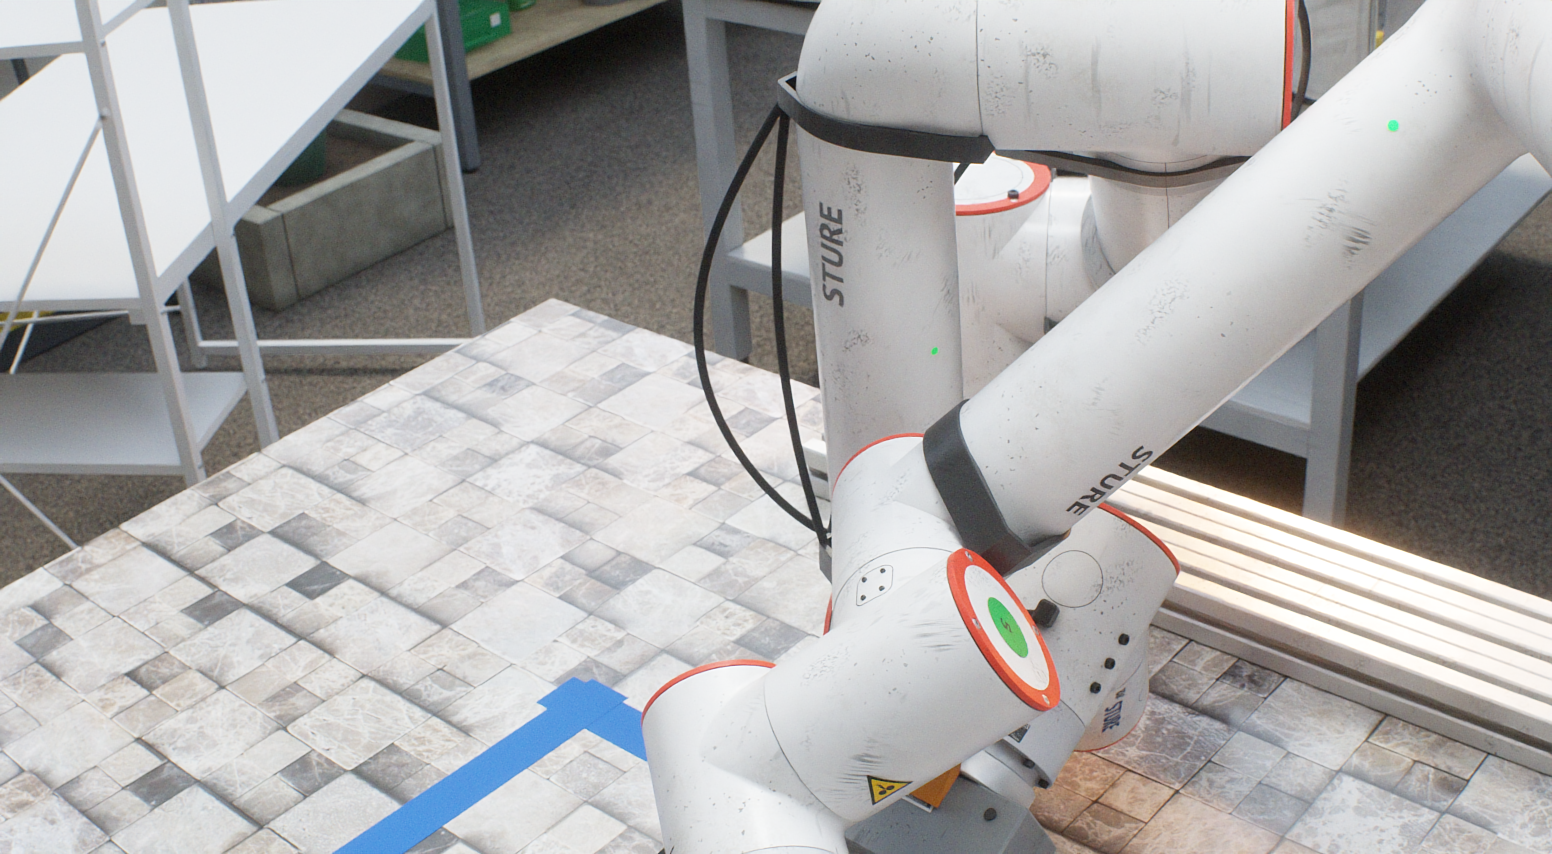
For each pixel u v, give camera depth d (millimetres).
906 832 957
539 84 4932
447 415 1597
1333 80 2392
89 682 1295
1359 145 780
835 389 1000
